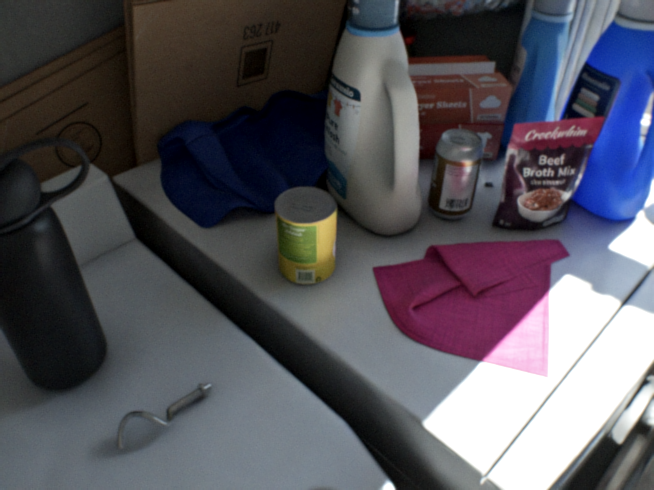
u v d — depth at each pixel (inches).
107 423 22.18
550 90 33.99
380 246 29.80
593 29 38.17
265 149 37.35
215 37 34.05
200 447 21.39
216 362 24.59
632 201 30.46
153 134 35.75
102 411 22.61
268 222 31.42
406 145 26.93
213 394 23.28
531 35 34.30
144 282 28.59
